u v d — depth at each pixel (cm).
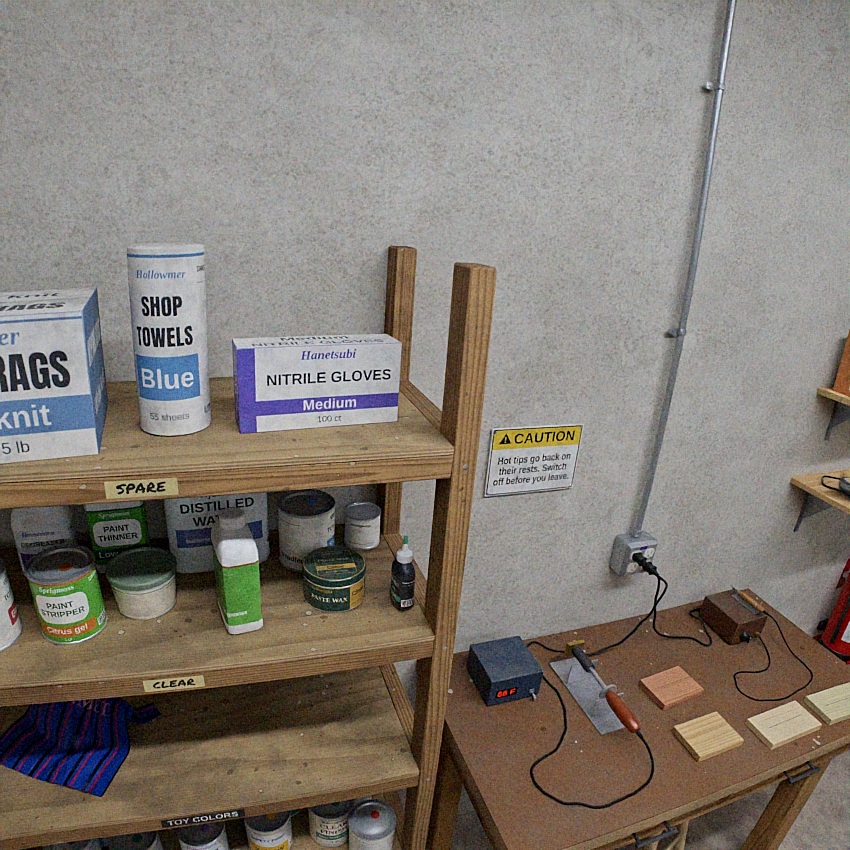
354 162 102.0
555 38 102.9
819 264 143.3
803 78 121.1
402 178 105.6
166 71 87.3
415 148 104.1
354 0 91.1
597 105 110.3
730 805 188.4
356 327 113.9
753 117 121.2
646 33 107.1
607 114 111.6
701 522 165.1
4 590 81.8
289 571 110.2
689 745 122.5
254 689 126.5
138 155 91.1
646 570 152.9
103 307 98.6
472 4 96.5
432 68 99.2
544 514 145.3
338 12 91.2
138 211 94.5
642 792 112.7
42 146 85.9
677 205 124.1
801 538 186.1
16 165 85.7
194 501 101.5
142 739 109.8
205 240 99.7
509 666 137.3
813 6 114.9
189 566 105.8
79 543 113.1
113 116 87.6
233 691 125.3
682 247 128.5
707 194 121.6
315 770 107.5
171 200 95.5
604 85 109.1
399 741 115.8
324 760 110.0
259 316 107.6
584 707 135.7
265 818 121.2
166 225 96.8
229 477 75.2
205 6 85.1
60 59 81.9
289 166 99.1
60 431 70.2
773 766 117.6
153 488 72.6
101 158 89.5
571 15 101.9
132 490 71.9
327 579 97.0
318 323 111.4
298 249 105.1
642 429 144.7
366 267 110.0
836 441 172.9
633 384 138.6
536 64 103.9
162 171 93.2
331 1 90.2
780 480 170.3
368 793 107.5
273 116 95.1
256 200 99.7
